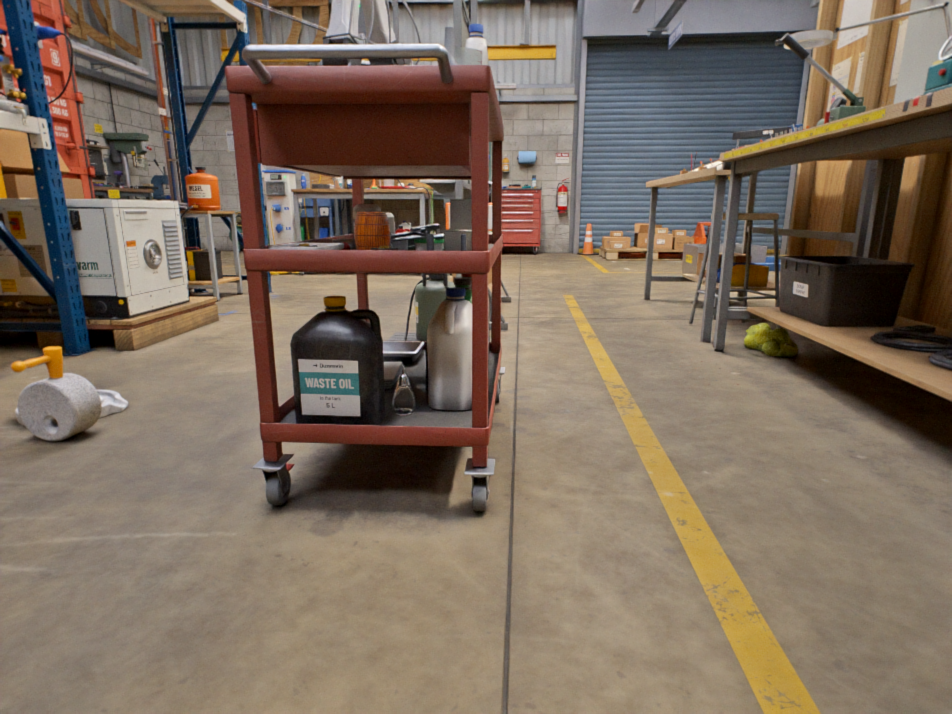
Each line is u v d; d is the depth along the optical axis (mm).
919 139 1435
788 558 1163
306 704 819
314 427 1286
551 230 9320
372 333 1319
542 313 3903
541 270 6696
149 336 2950
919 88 2453
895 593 1063
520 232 8870
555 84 8861
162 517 1312
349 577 1097
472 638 942
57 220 2627
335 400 1316
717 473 1534
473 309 1208
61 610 1014
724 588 1069
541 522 1289
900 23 3079
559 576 1101
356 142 1262
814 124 3855
